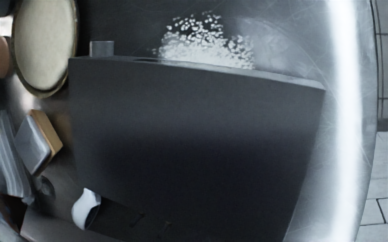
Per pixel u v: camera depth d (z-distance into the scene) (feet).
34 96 1.327
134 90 0.874
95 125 0.995
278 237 0.833
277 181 0.775
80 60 0.932
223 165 0.830
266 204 0.813
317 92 0.654
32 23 1.205
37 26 1.192
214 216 0.906
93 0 1.054
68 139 1.385
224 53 0.913
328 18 0.736
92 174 1.095
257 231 0.857
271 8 0.802
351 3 0.684
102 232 1.544
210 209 0.902
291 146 0.727
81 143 1.063
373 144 0.789
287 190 0.770
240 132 0.775
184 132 0.848
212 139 0.817
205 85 0.773
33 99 1.435
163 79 0.820
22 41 1.280
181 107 0.825
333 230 0.942
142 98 0.871
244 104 0.746
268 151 0.759
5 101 1.619
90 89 0.952
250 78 0.716
